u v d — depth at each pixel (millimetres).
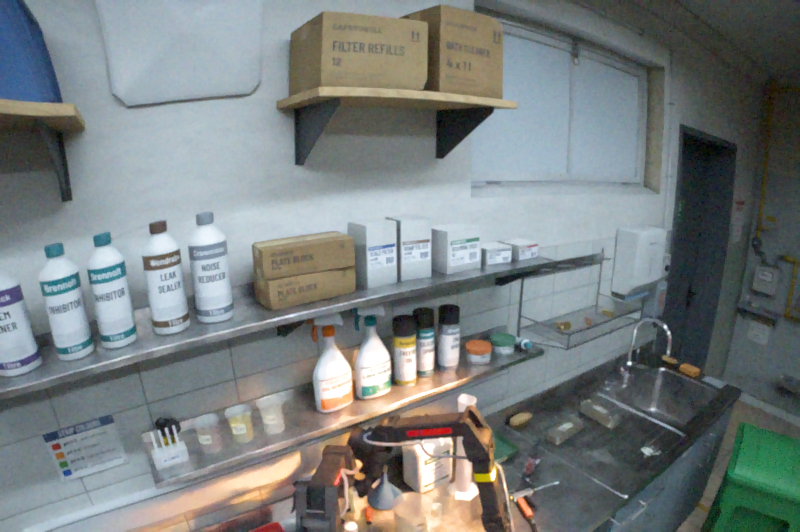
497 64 1110
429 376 1459
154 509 1109
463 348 1653
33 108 549
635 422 1995
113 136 814
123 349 835
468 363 1545
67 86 725
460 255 1325
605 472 1686
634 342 2323
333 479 1001
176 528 1203
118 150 833
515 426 1970
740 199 3086
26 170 729
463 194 1480
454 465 1727
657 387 2519
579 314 2081
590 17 1554
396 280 1239
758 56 2370
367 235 1135
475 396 1766
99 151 806
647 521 1769
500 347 1591
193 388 1134
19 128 664
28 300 803
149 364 1038
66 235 819
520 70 1588
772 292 3227
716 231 3092
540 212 1725
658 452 1786
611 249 2087
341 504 1516
